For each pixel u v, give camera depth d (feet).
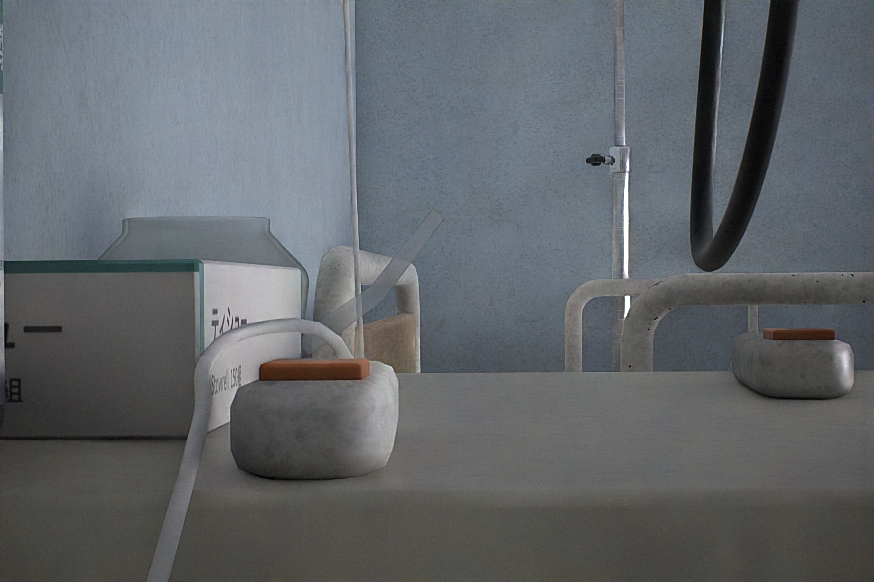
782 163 8.564
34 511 1.105
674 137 8.590
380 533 1.094
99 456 1.336
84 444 1.440
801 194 8.559
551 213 8.619
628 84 8.601
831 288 3.423
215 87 4.412
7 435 1.488
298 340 2.201
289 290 2.112
